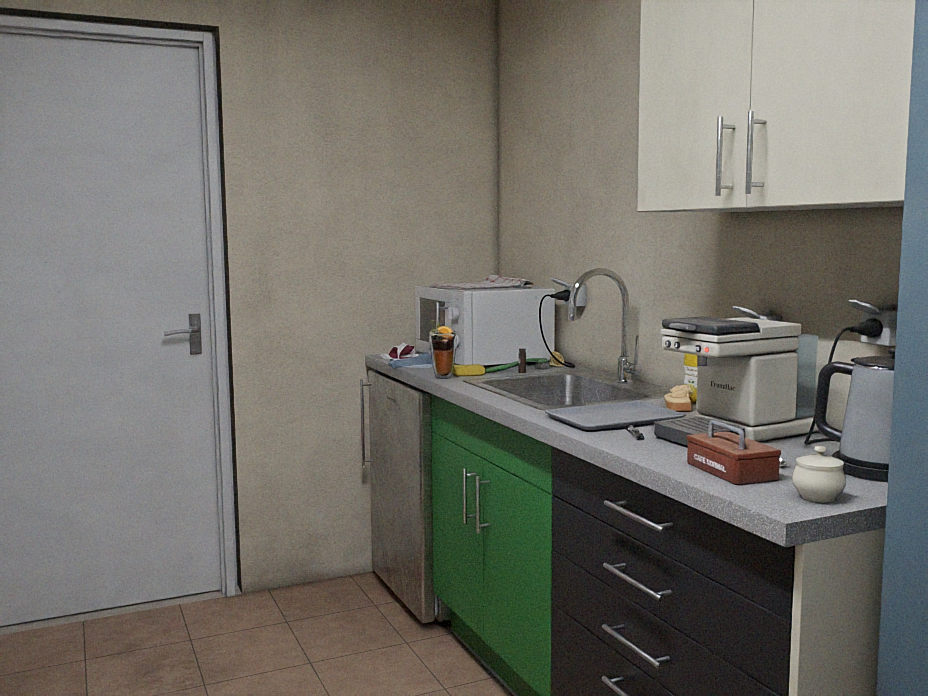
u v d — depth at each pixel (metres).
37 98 2.946
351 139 3.345
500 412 2.354
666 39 2.097
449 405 2.775
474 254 3.611
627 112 2.766
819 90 1.686
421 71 3.429
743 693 1.597
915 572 1.391
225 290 3.308
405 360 3.141
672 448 1.917
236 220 3.205
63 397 3.083
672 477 1.692
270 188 3.242
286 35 3.203
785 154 1.774
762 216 2.258
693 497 1.633
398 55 3.384
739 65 1.879
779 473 1.715
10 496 3.049
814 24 1.688
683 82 2.049
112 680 2.721
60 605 3.157
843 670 1.516
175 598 3.330
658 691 1.838
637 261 2.764
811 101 1.705
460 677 2.725
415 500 2.993
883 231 1.927
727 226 2.380
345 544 3.522
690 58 2.022
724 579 1.627
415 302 3.395
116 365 3.143
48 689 2.670
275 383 3.332
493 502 2.520
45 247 3.006
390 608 3.228
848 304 2.025
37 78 2.939
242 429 3.300
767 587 1.525
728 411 1.991
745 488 1.617
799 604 1.459
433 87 3.456
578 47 3.003
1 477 3.031
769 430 1.960
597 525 2.018
